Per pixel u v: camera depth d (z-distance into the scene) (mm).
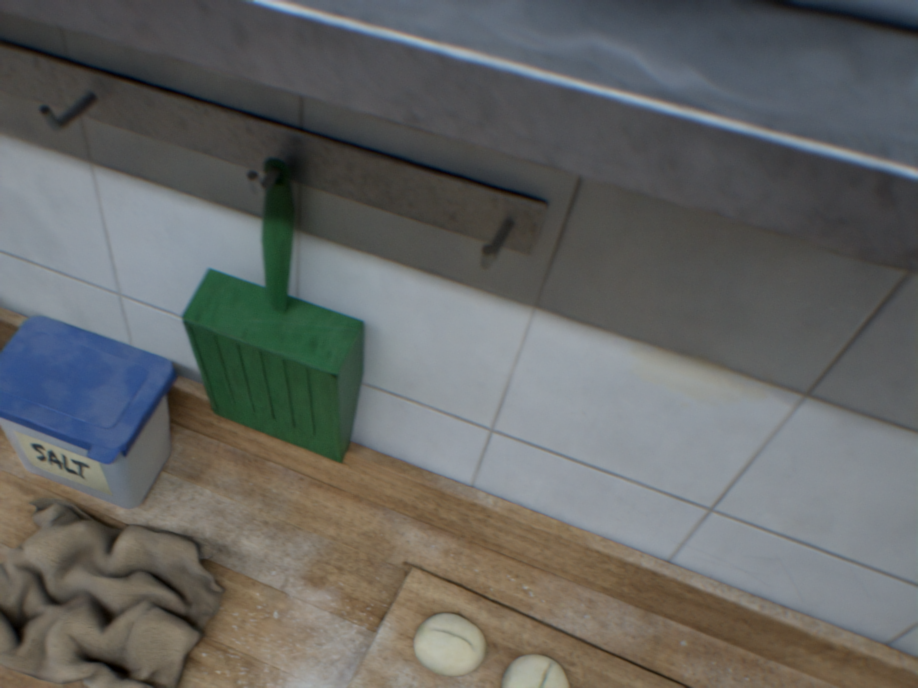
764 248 527
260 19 278
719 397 632
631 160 261
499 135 273
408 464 856
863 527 670
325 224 668
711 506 726
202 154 667
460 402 763
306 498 923
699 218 530
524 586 869
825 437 618
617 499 773
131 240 786
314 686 824
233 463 947
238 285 736
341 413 773
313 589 872
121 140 693
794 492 673
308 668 832
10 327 962
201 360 795
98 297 881
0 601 827
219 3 280
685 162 254
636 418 685
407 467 855
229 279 739
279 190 620
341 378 720
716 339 594
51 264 871
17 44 661
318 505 919
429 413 794
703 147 248
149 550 841
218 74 602
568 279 608
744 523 725
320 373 713
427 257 649
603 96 249
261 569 883
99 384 827
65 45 641
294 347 713
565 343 656
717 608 797
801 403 604
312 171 619
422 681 796
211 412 917
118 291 857
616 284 594
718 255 544
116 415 809
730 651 832
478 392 742
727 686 815
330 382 723
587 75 250
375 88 279
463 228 601
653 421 679
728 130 242
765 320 565
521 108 263
